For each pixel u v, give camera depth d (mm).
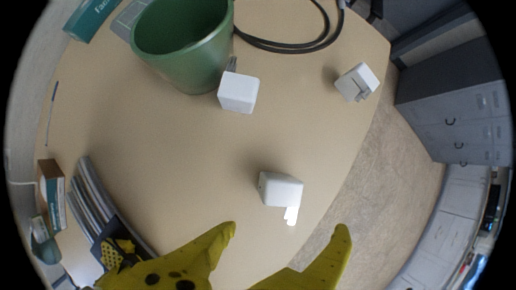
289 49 194
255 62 189
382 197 1021
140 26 91
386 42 214
